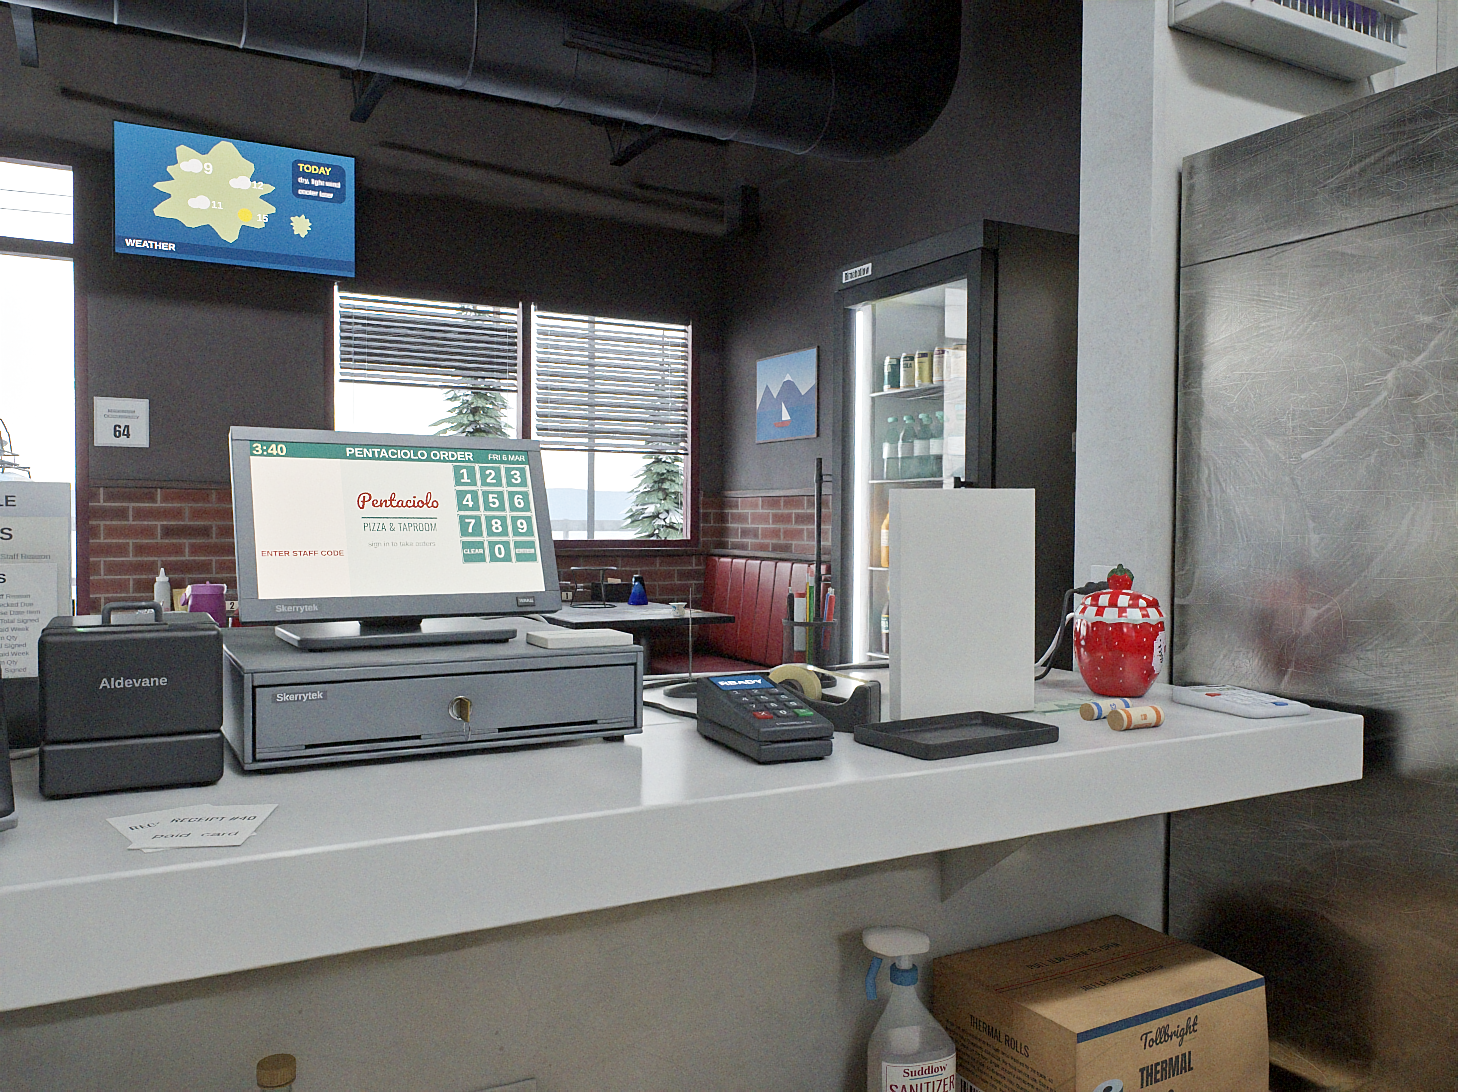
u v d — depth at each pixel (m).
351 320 5.163
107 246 4.667
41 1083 1.067
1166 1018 1.396
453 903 0.896
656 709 1.470
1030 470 3.276
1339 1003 1.540
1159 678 1.785
